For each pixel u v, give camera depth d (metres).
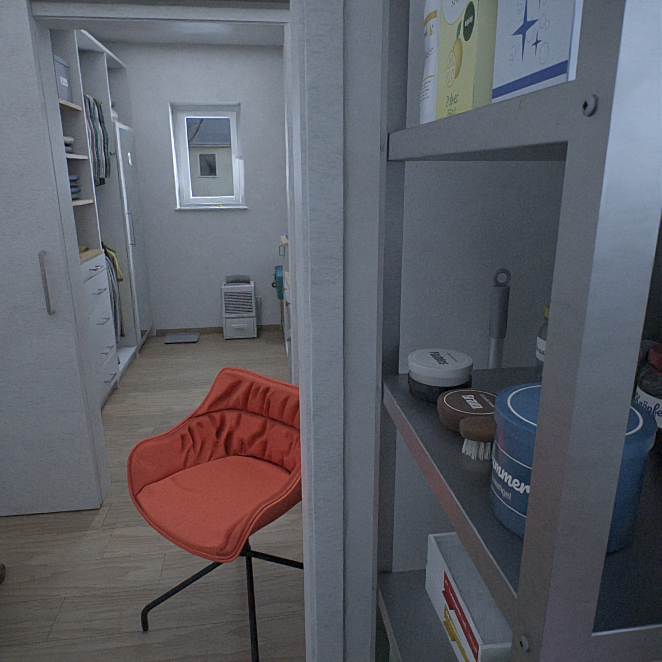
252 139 4.698
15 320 2.142
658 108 0.233
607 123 0.233
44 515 2.384
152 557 2.120
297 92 0.795
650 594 0.349
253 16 2.001
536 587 0.315
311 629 1.035
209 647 1.713
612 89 0.229
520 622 0.337
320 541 0.966
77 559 2.109
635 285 0.255
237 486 1.727
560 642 0.314
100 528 2.295
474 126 0.381
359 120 0.787
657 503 0.446
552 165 0.846
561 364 0.278
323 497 0.941
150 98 4.496
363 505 0.972
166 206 4.753
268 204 4.870
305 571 1.113
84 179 3.390
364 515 0.979
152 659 1.671
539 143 0.296
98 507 2.419
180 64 4.457
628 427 0.380
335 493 0.942
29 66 1.905
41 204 2.037
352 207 0.821
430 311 0.886
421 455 0.549
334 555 0.978
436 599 0.751
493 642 0.603
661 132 0.236
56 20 1.938
